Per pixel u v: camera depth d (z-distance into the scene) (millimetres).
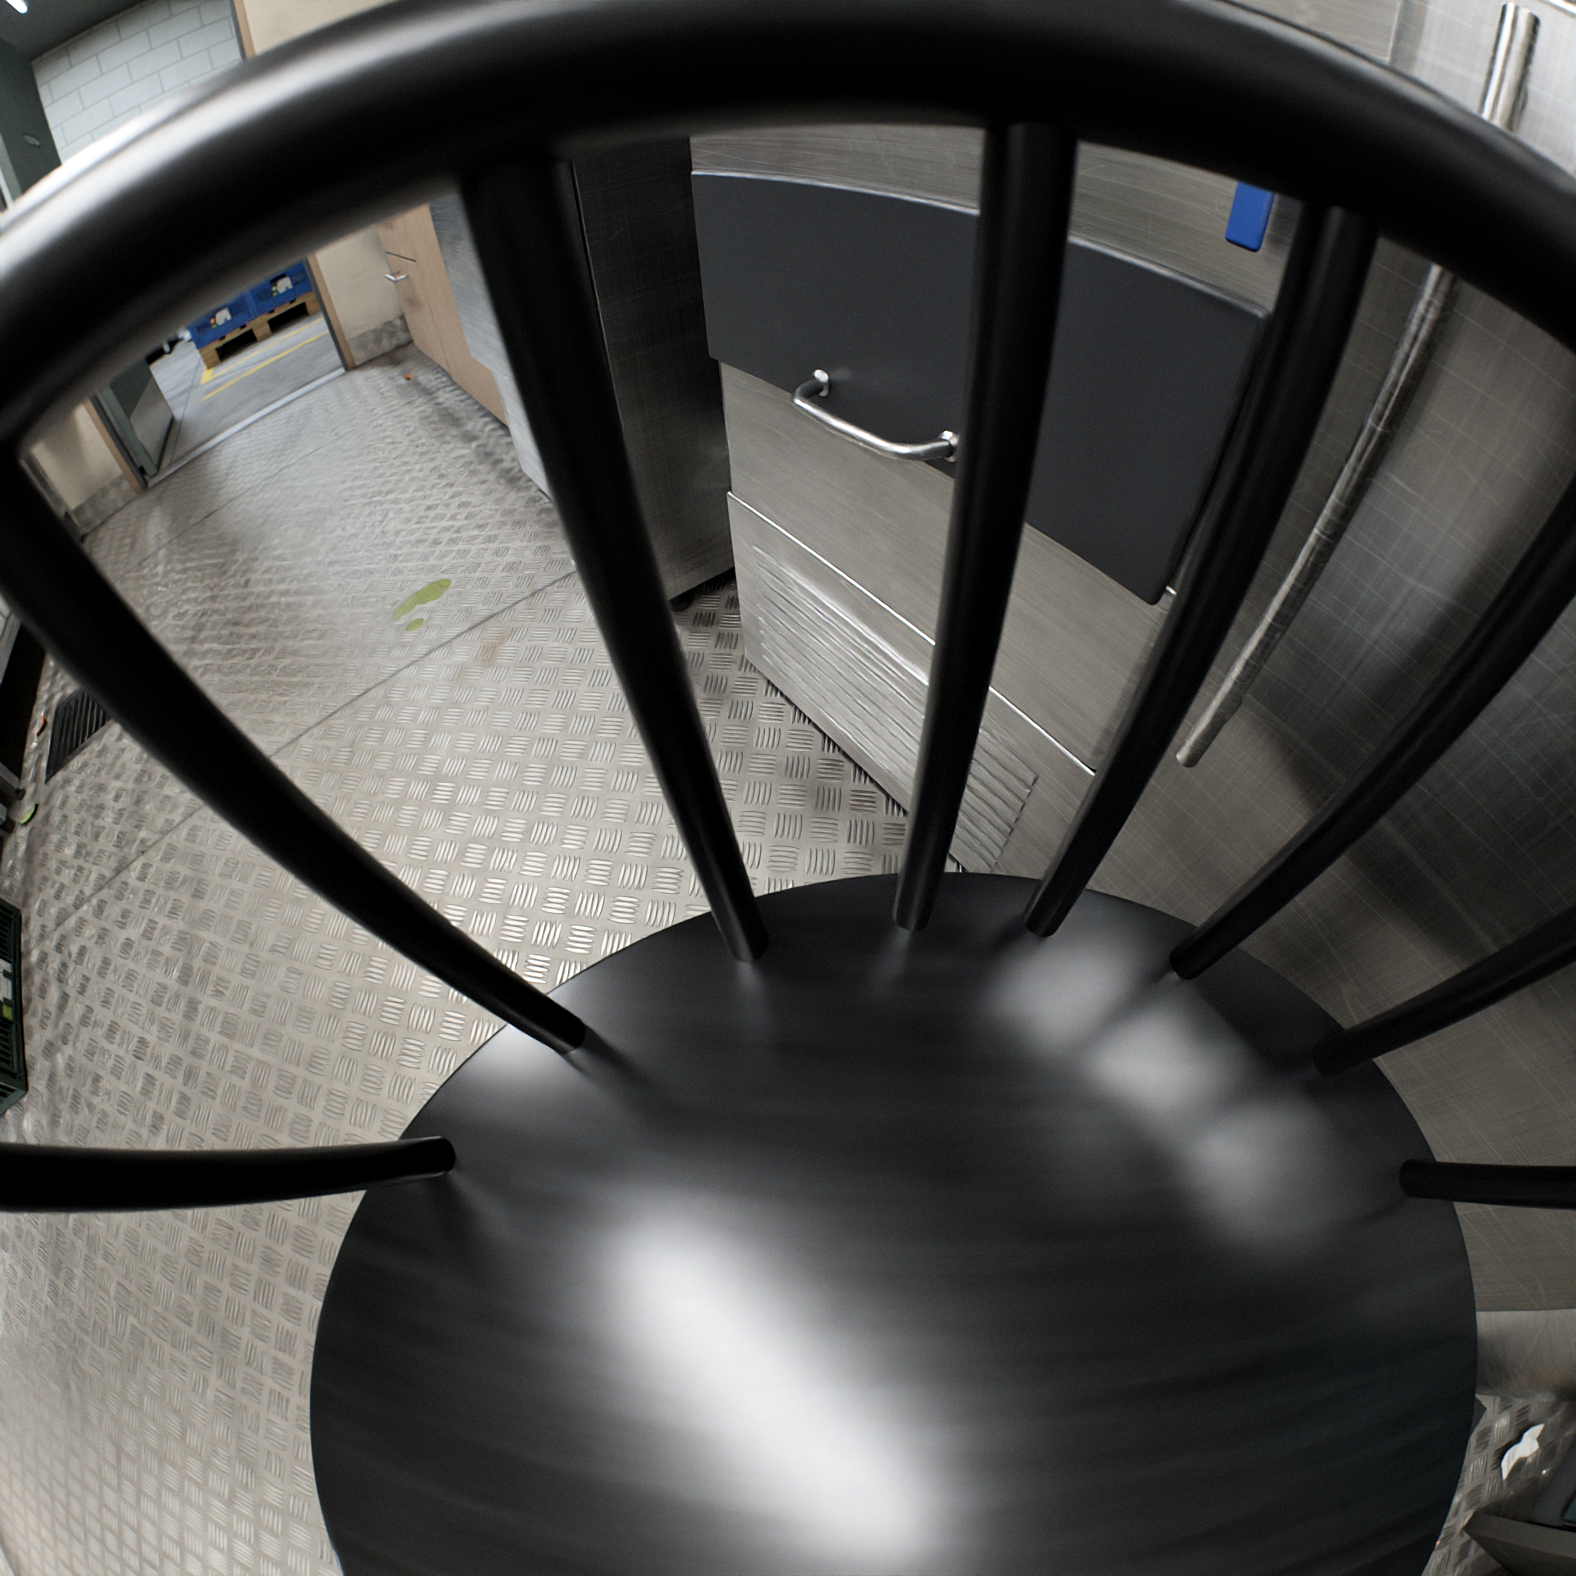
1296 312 102
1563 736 162
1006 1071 273
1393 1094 244
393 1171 213
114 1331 407
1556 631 150
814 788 862
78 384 57
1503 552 157
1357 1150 231
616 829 836
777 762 886
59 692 1071
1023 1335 206
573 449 120
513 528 1215
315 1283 509
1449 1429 132
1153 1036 278
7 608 1009
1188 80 65
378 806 862
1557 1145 201
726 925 279
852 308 391
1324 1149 235
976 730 213
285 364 2221
